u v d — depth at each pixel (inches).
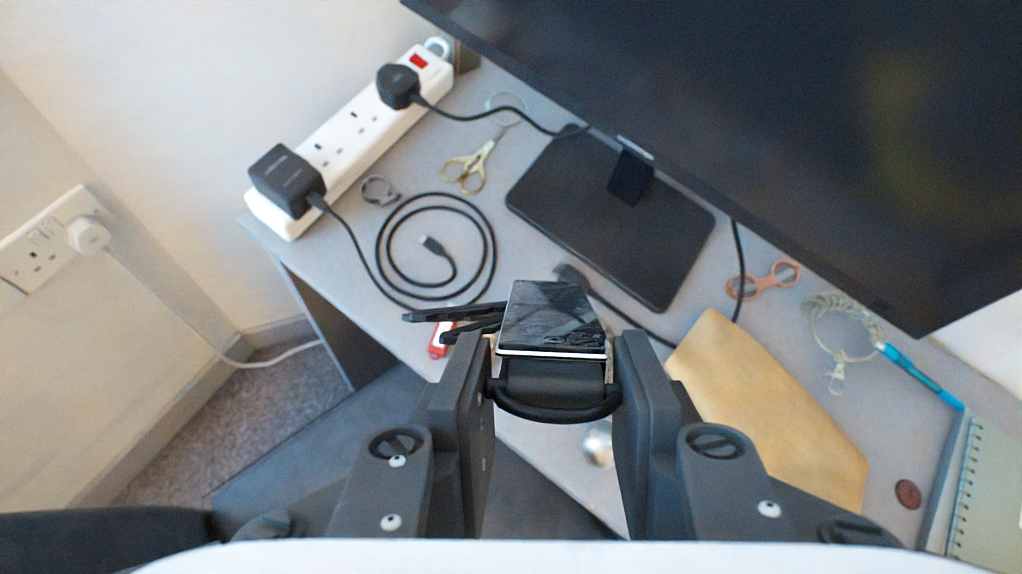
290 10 24.24
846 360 21.73
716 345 21.14
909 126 13.18
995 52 11.12
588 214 23.64
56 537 17.68
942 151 13.11
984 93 11.75
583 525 28.46
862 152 14.37
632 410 3.82
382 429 3.51
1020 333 21.35
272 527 2.89
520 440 19.58
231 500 27.04
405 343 20.66
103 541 19.37
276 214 20.90
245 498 27.11
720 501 2.70
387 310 21.16
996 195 13.04
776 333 22.73
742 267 21.50
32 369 30.86
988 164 12.68
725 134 16.66
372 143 23.05
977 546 18.91
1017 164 12.30
